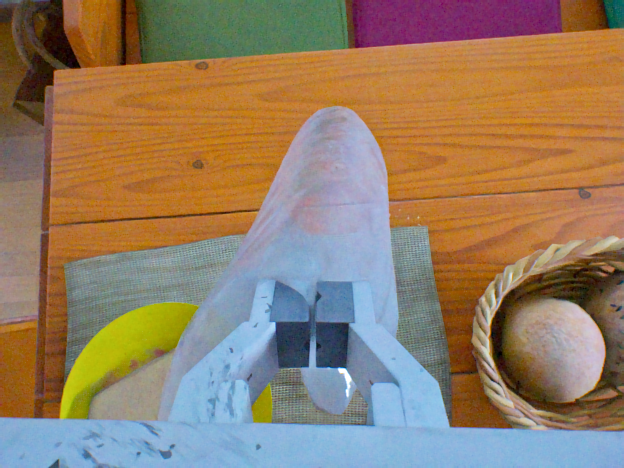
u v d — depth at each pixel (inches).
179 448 2.52
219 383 3.24
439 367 14.87
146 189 16.27
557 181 16.02
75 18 24.44
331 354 4.10
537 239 15.69
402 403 3.09
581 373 12.52
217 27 28.59
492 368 12.95
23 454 2.48
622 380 13.38
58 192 16.32
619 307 13.20
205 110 16.74
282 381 14.99
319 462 2.44
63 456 2.47
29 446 2.53
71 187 16.34
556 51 16.86
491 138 16.34
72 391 14.49
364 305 4.01
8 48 49.43
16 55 49.27
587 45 16.88
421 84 16.75
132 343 14.92
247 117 16.66
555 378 12.60
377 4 28.71
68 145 16.61
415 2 28.76
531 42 16.94
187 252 15.66
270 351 3.93
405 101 16.65
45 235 17.27
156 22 28.78
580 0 29.68
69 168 16.46
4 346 25.48
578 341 12.68
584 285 15.17
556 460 2.45
